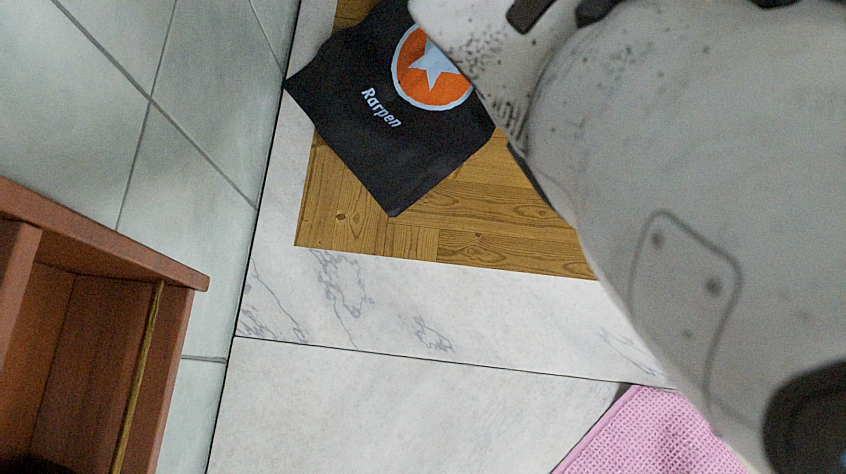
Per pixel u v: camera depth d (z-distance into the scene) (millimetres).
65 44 351
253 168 717
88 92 378
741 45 121
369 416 681
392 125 760
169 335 366
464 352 699
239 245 698
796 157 94
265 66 719
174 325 368
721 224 99
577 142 161
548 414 680
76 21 360
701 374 104
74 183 374
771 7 172
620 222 127
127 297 372
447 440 673
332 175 758
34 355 346
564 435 674
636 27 160
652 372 692
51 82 342
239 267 707
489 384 689
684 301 106
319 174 759
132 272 336
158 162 480
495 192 751
